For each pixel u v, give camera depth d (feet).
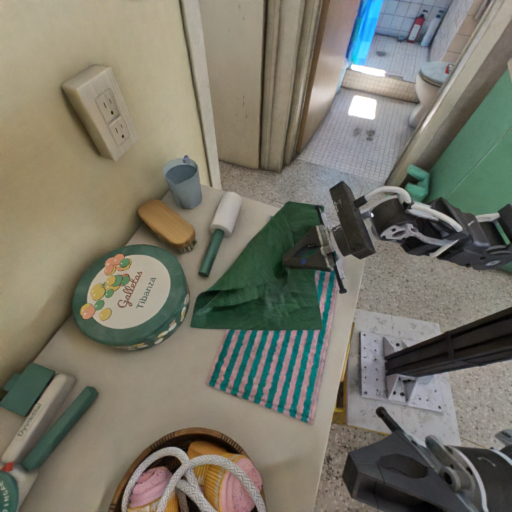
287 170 6.464
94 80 1.183
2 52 0.934
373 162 6.720
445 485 0.706
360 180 6.359
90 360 1.474
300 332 1.579
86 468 1.230
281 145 5.744
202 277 1.764
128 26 1.362
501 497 0.701
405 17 9.241
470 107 4.468
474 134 4.012
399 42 9.502
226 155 6.349
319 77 5.471
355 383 2.612
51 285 1.437
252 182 6.214
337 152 6.879
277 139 5.659
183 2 1.620
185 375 1.450
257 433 1.321
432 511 0.704
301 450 1.290
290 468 1.252
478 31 3.768
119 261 1.560
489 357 1.591
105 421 1.328
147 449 1.144
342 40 5.844
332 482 3.411
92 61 1.246
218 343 1.545
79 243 1.521
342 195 1.301
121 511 1.091
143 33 1.461
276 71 4.570
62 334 1.543
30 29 0.987
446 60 7.194
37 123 1.114
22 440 1.187
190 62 1.899
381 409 1.040
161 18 1.544
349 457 0.740
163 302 1.436
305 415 1.355
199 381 1.436
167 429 1.318
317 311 1.641
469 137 4.138
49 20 1.035
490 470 0.739
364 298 4.767
